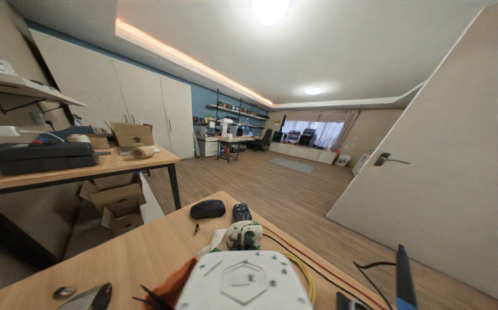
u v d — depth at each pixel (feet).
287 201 4.782
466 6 2.741
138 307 0.549
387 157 2.733
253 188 5.553
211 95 9.835
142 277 0.654
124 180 3.543
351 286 0.707
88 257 0.719
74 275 0.634
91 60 4.224
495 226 2.085
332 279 0.735
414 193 2.606
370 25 3.423
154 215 2.968
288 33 3.988
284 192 5.478
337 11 3.137
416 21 3.183
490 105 1.870
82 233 2.347
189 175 6.228
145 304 0.435
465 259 2.376
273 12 3.165
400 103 8.289
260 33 4.107
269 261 0.361
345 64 5.332
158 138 6.822
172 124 7.069
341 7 3.031
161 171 6.363
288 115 15.013
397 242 2.986
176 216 1.098
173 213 1.130
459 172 2.187
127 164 1.709
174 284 0.561
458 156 2.155
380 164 2.837
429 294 2.230
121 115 5.340
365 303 0.636
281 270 0.326
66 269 0.654
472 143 2.040
